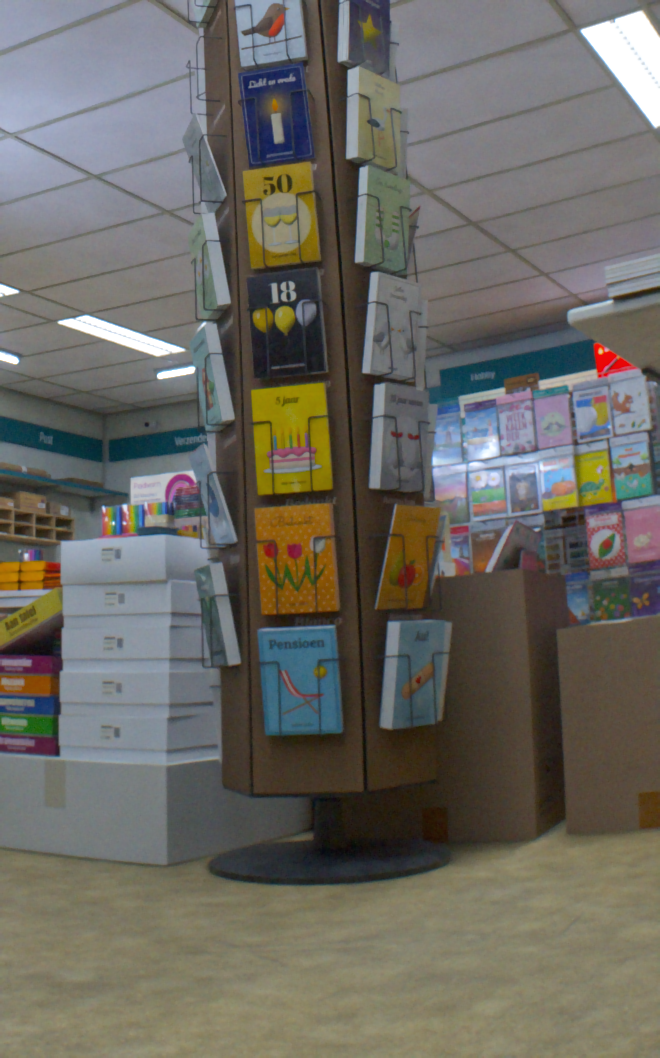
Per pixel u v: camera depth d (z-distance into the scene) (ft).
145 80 16.493
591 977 3.218
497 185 19.994
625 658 6.556
